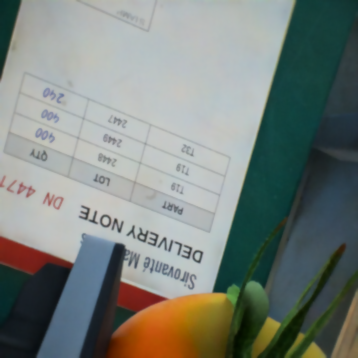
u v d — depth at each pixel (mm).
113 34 278
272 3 287
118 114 281
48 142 278
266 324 100
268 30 288
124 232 286
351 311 578
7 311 283
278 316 575
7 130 275
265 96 291
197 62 285
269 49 289
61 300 68
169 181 287
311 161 573
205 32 284
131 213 286
